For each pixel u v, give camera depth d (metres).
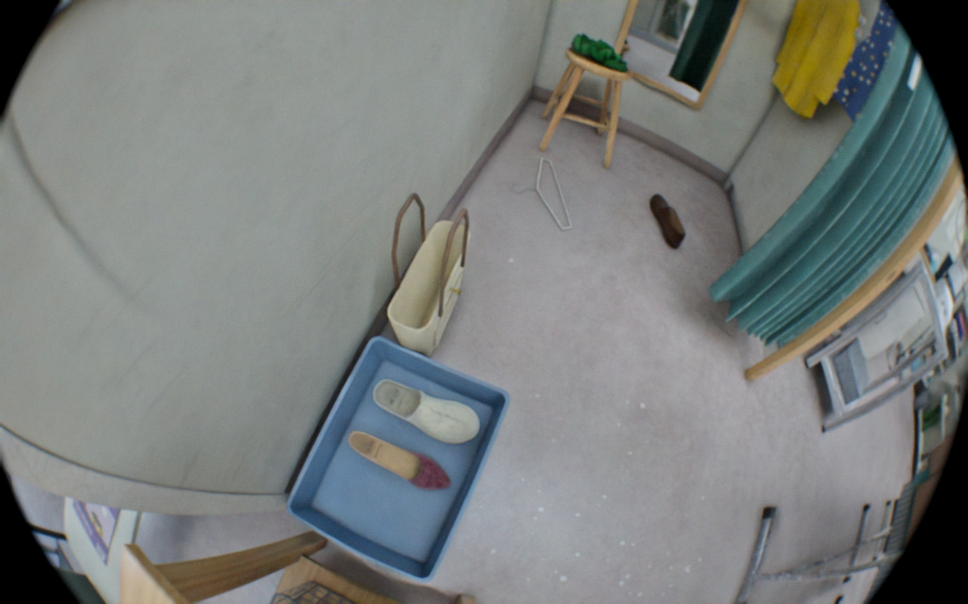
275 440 0.507
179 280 0.238
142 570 0.088
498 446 0.783
